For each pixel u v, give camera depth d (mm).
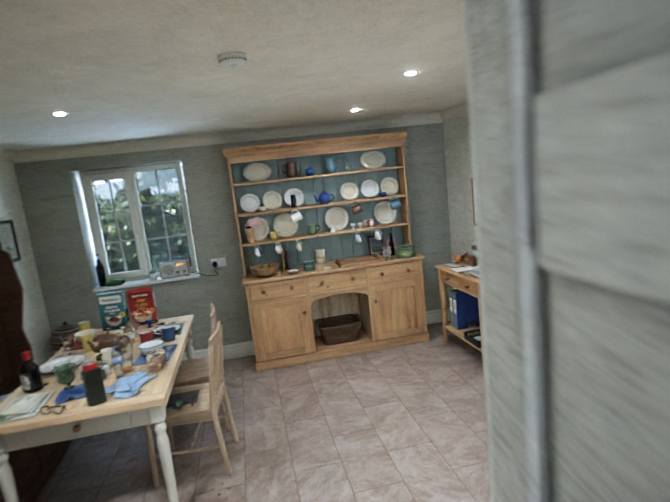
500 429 519
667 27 229
